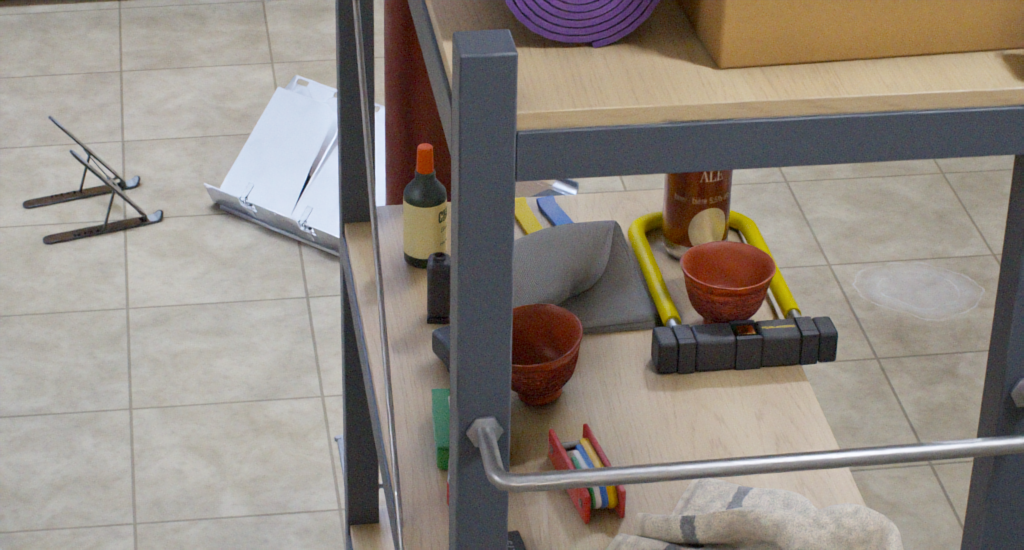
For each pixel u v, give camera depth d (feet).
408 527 6.634
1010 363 5.224
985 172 14.995
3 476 12.067
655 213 8.044
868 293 13.723
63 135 15.219
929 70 4.955
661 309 7.509
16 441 12.332
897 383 12.929
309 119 14.471
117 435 12.397
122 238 14.121
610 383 7.264
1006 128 4.927
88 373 12.887
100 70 16.021
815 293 13.714
